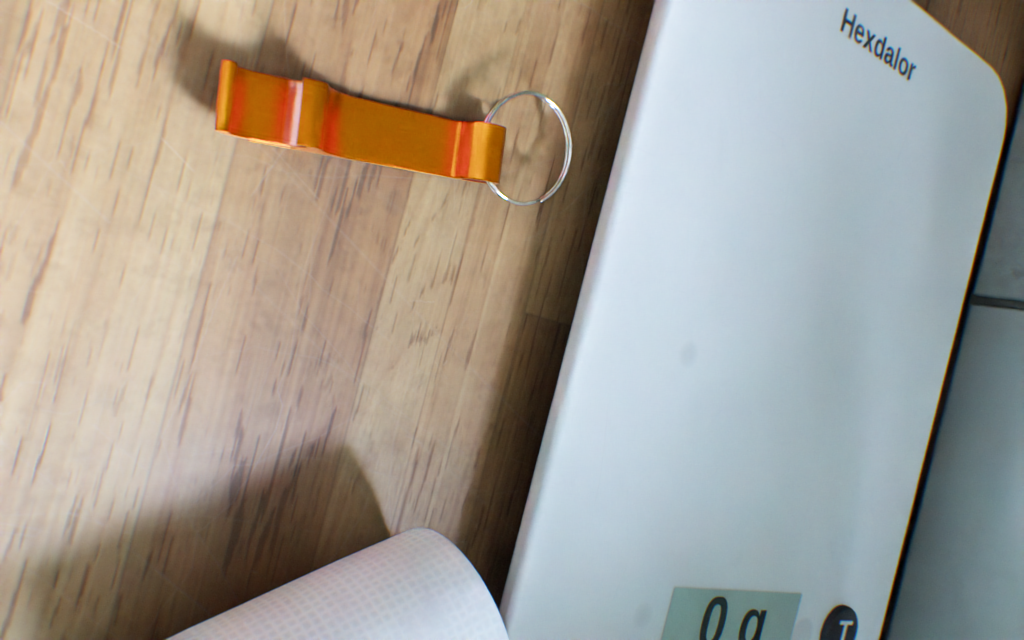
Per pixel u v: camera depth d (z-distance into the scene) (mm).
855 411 297
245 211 187
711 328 250
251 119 179
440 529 228
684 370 246
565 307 242
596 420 229
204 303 185
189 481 188
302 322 198
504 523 240
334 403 206
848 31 267
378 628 177
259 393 195
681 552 255
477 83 216
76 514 176
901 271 301
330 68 194
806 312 274
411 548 194
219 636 171
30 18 160
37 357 168
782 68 252
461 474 229
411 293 213
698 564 260
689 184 237
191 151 179
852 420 296
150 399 181
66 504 175
